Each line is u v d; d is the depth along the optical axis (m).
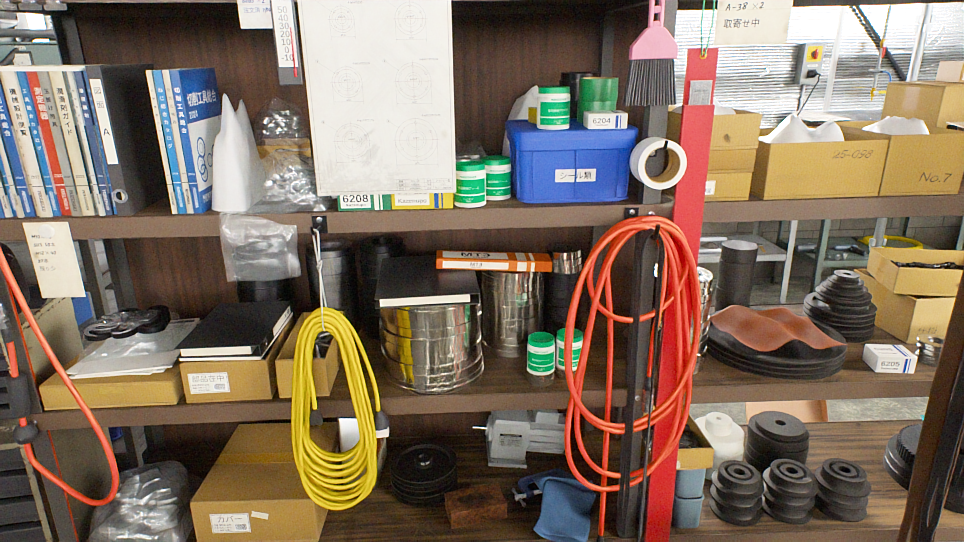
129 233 1.410
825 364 1.639
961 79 1.693
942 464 1.590
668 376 1.562
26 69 1.325
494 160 1.480
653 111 1.377
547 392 1.592
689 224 1.433
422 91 1.337
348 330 1.436
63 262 1.424
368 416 1.496
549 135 1.400
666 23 1.319
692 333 1.622
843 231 5.126
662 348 1.535
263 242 1.913
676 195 1.409
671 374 1.560
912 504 1.700
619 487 1.509
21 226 1.394
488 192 1.508
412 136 1.367
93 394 1.551
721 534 1.763
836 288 1.850
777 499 1.815
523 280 1.700
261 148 1.710
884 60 4.700
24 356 1.499
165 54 1.781
